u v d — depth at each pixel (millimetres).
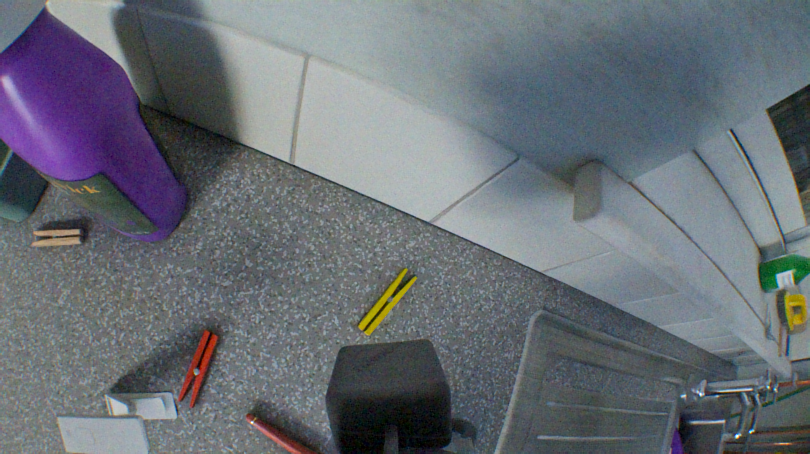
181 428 218
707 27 83
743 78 90
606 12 106
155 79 233
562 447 337
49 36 74
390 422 76
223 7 158
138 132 153
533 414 332
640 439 383
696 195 250
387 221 338
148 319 236
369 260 321
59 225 216
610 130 169
